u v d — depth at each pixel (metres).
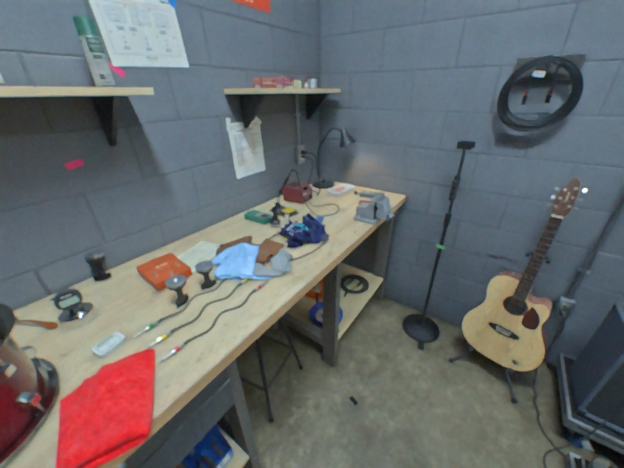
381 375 1.597
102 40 0.850
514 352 1.409
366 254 2.144
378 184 1.839
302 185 1.641
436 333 1.841
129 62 0.920
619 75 1.055
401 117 1.582
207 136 1.231
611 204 1.214
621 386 1.106
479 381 1.560
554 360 1.632
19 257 0.826
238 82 1.289
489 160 1.415
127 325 0.788
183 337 0.748
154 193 1.105
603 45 1.048
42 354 0.703
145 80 0.974
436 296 1.928
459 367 1.640
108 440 0.493
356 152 1.839
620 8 0.992
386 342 1.807
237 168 1.417
